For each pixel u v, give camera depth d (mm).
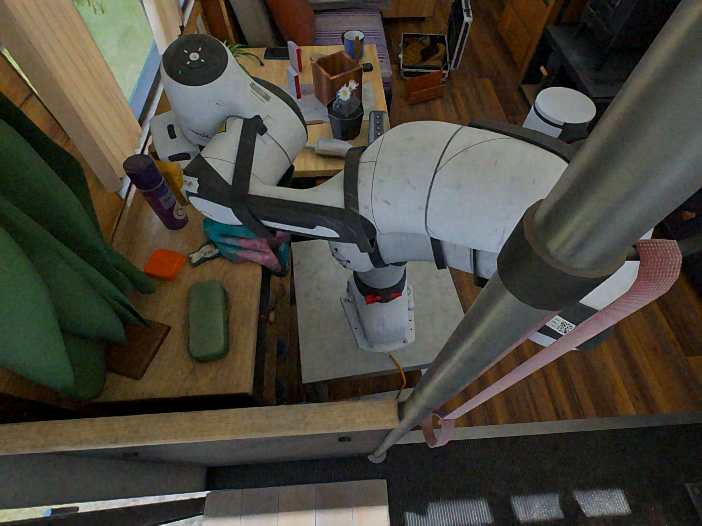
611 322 184
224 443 612
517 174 282
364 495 1204
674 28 77
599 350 1464
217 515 1175
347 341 858
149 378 668
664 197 96
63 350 473
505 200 285
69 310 517
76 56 641
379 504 1191
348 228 349
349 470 1242
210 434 484
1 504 509
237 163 405
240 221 410
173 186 823
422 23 2833
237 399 720
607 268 129
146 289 716
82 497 662
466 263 495
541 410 1345
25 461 550
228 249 797
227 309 740
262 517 1172
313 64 1241
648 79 83
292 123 445
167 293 759
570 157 288
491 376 1409
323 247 998
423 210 323
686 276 1646
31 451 475
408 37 2635
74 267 504
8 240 359
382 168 330
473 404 381
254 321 728
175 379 667
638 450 1276
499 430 1307
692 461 1258
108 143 746
